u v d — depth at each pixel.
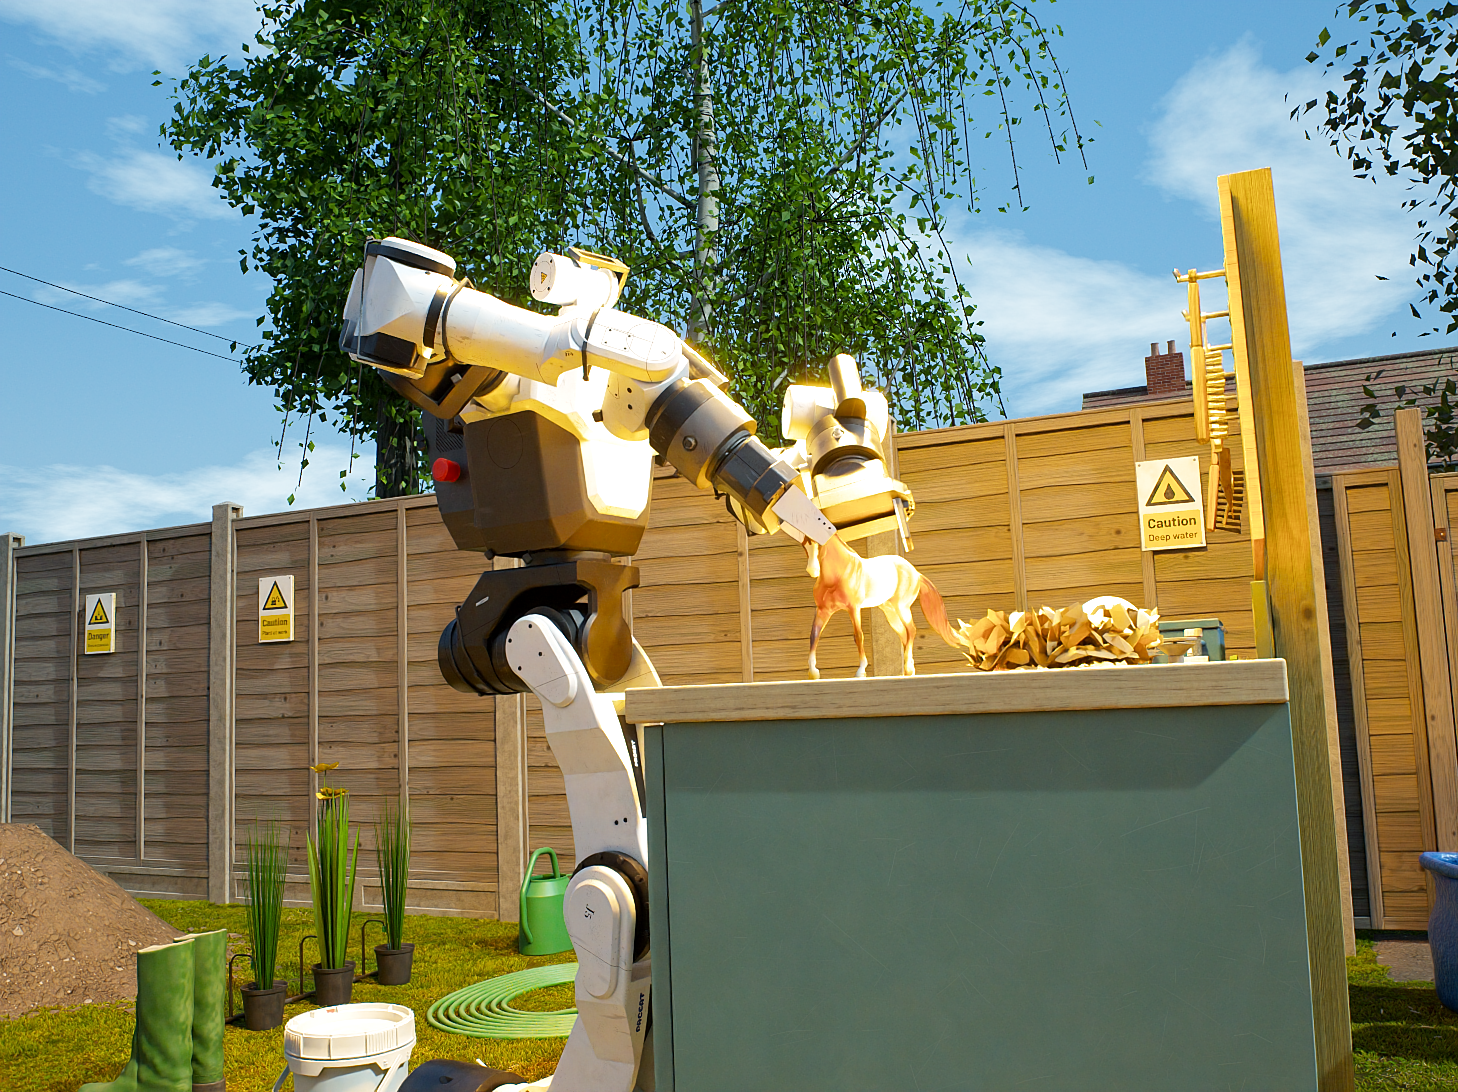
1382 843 3.819
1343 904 3.612
